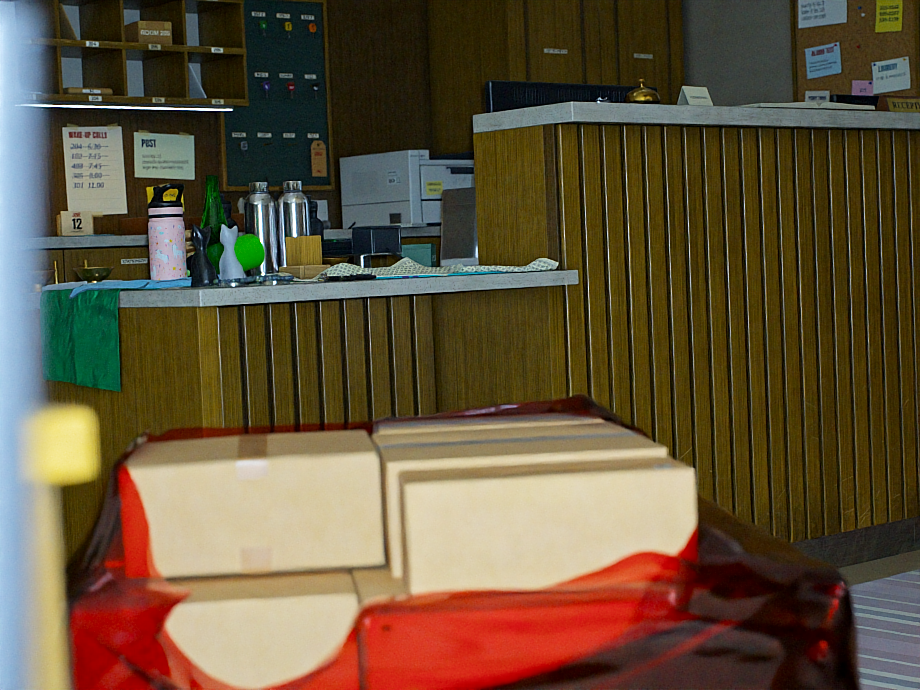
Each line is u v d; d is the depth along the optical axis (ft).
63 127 18.100
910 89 19.509
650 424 12.614
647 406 12.593
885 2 19.677
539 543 5.207
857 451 14.136
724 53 21.545
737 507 13.223
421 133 21.101
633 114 12.267
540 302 12.060
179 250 11.832
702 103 13.220
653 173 12.608
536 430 6.292
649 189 12.584
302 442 6.131
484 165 12.601
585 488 5.214
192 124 19.079
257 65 19.542
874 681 10.545
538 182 12.190
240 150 19.411
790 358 13.595
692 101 13.139
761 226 13.392
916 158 14.597
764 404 13.405
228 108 18.401
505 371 12.376
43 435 2.317
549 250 12.150
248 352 11.887
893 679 10.572
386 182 19.634
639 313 12.532
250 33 19.479
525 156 12.272
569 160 12.081
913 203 14.577
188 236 12.789
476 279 11.367
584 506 5.216
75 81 18.169
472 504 5.181
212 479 5.653
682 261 12.810
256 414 11.933
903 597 12.975
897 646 11.425
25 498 1.233
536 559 5.208
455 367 12.783
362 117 20.538
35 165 17.907
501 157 12.460
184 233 11.898
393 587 5.391
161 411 10.447
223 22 18.719
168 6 18.196
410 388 12.778
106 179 18.421
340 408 12.381
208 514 5.653
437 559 5.177
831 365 13.914
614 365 12.377
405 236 19.145
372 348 12.555
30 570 1.253
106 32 17.783
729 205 13.129
